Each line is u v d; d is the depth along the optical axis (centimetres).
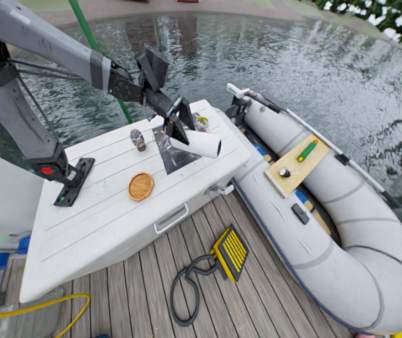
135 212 35.6
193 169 44.4
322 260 49.8
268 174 68.4
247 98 131.5
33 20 14.6
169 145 49.8
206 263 73.5
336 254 49.6
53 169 29.4
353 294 43.0
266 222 68.6
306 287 54.8
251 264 74.0
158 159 46.5
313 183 90.3
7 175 34.0
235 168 47.6
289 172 65.2
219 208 92.2
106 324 57.3
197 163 45.9
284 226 60.6
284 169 65.9
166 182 41.1
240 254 69.0
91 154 46.4
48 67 21.1
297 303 64.2
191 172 43.7
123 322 58.2
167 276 69.3
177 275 68.4
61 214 33.8
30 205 38.4
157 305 62.5
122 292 64.4
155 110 32.0
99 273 68.0
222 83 310.2
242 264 65.5
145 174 41.4
